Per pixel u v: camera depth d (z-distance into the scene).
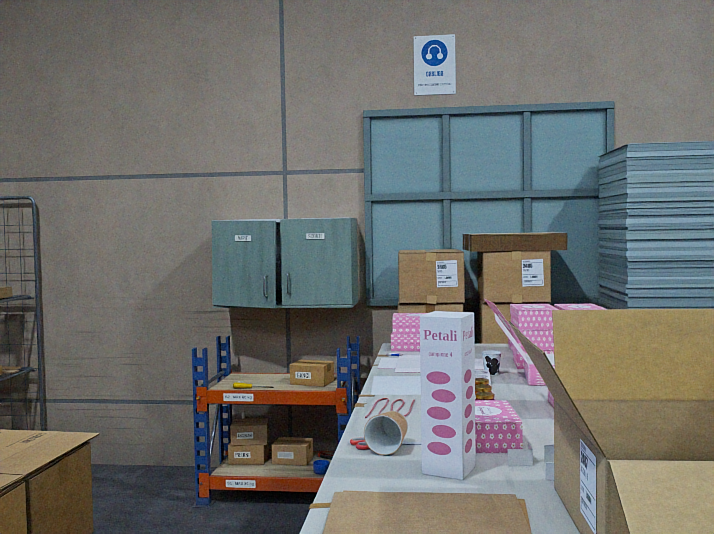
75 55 4.247
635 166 3.314
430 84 4.005
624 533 1.101
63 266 4.319
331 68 4.071
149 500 3.746
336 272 3.820
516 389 2.424
